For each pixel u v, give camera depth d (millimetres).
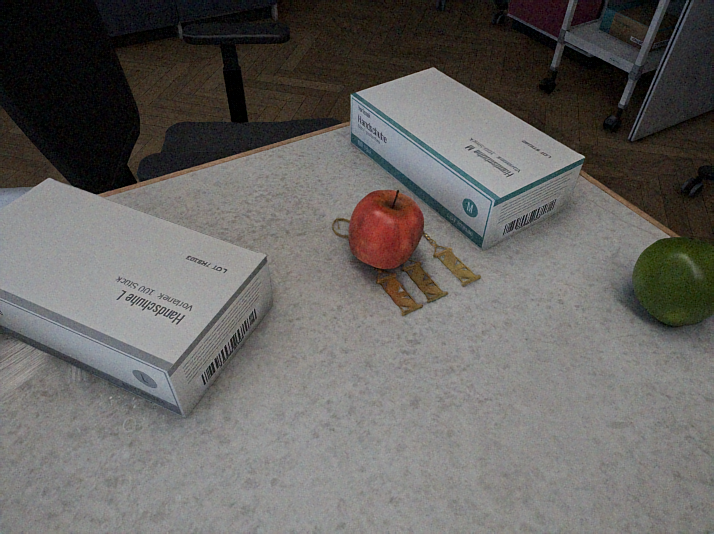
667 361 461
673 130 2348
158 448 398
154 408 421
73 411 418
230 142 1305
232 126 1354
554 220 586
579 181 636
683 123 2389
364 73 2671
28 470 386
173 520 364
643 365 457
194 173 633
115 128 1203
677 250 452
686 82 2188
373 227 477
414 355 459
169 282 427
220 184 619
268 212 586
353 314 489
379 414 420
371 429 411
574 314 494
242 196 605
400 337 472
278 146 677
